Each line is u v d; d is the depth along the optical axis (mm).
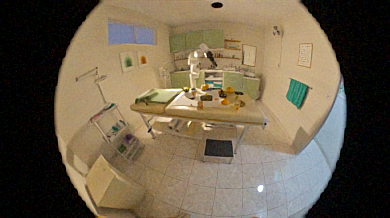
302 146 571
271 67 1586
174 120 1167
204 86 1128
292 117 947
